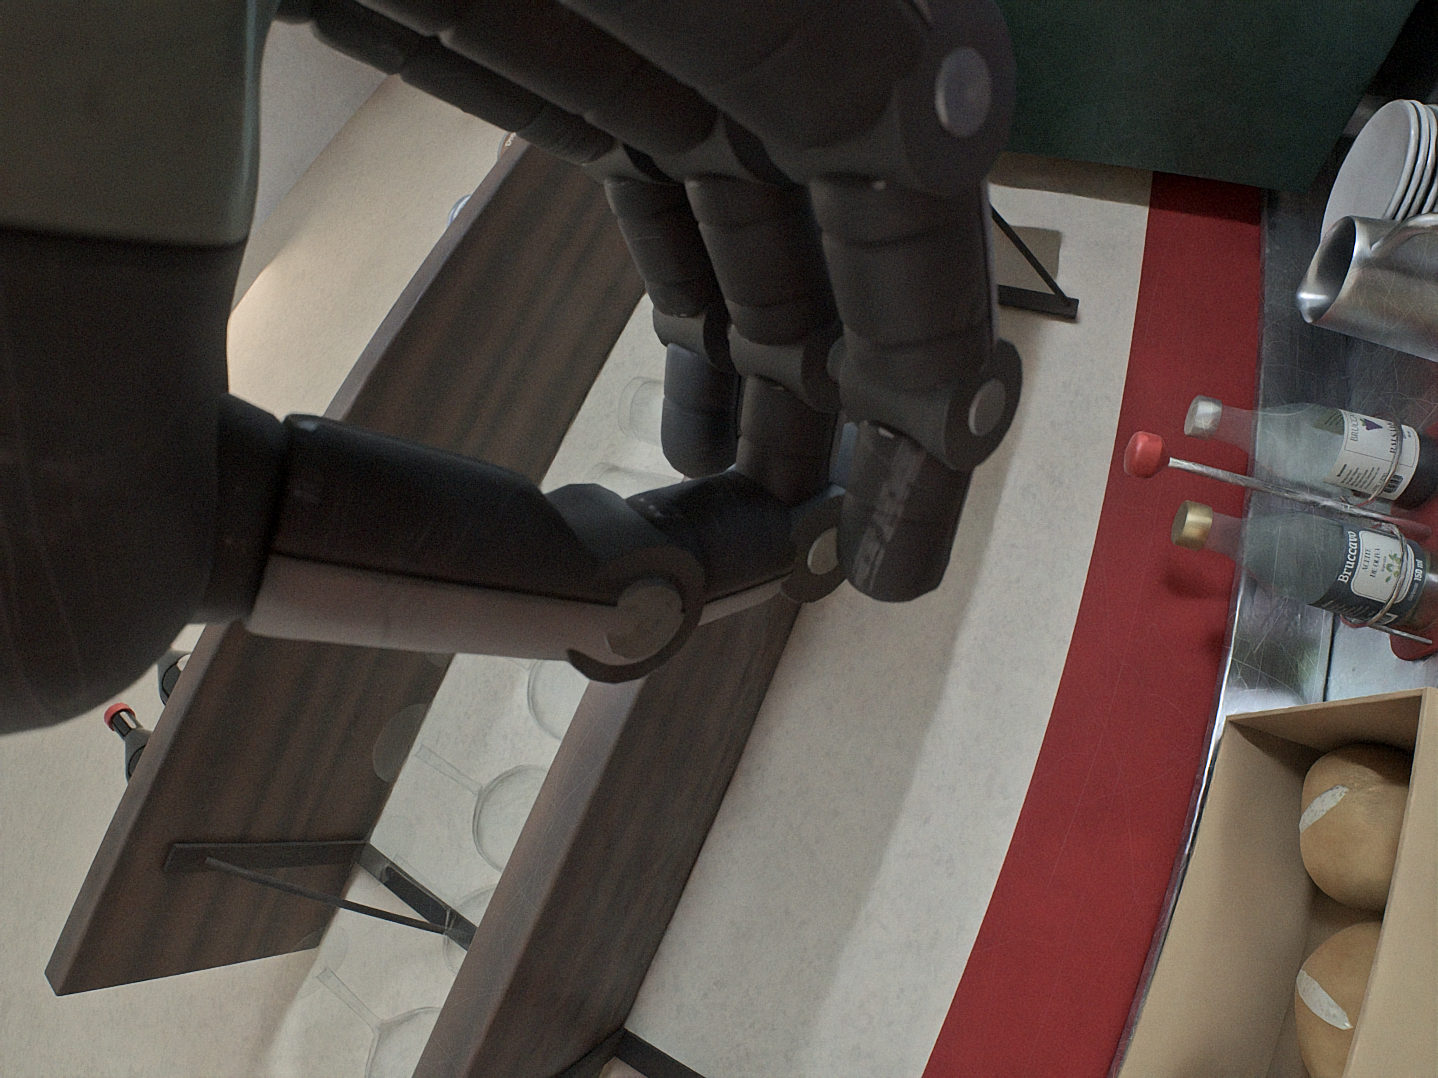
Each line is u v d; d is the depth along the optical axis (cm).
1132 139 56.8
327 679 51.9
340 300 102.2
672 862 45.0
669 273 9.4
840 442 9.7
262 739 47.1
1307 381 48.6
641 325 77.2
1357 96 42.5
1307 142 48.0
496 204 53.9
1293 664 41.3
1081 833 43.8
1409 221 27.8
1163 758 43.9
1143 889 40.9
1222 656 44.1
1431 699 20.6
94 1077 59.0
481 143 109.2
